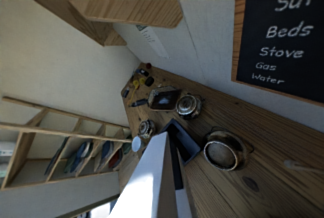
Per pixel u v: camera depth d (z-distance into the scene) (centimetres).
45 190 109.0
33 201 96.7
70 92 99.3
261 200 18.4
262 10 9.8
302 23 8.5
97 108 126.6
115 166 184.2
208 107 35.3
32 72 75.7
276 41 11.1
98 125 143.6
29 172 111.0
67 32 73.2
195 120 36.9
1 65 64.8
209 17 15.4
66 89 95.8
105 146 157.4
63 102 101.2
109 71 107.5
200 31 19.2
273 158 19.7
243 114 26.8
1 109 77.9
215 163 21.4
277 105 20.2
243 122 26.1
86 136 102.1
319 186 14.7
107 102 129.2
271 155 20.0
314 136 17.0
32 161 117.3
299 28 8.9
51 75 83.3
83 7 11.8
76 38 77.9
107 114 140.5
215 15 14.5
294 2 7.8
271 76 15.2
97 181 156.6
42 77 80.8
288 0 8.0
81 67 91.7
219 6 13.0
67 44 77.2
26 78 75.7
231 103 30.2
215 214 22.3
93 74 100.9
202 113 36.0
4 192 88.3
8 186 89.0
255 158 21.6
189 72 41.7
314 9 7.4
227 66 22.0
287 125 20.1
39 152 119.2
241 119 26.7
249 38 13.0
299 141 18.1
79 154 120.2
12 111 82.7
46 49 72.5
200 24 17.8
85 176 145.9
